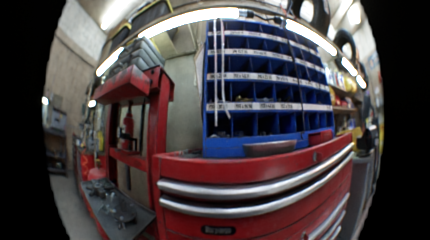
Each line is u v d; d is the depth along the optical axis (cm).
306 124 35.9
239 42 47.7
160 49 88.9
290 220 17.4
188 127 89.2
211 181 22.3
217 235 19.6
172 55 99.5
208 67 47.9
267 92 46.6
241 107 38.1
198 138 86.8
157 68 44.1
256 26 47.0
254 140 35.9
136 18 70.9
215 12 54.7
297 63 38.7
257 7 52.2
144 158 46.2
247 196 18.8
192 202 21.7
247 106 37.9
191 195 20.0
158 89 44.7
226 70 52.8
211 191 20.0
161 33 71.8
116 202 29.9
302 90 38.2
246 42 45.5
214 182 22.2
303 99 37.9
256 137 36.0
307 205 17.0
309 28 46.9
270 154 26.1
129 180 45.9
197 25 109.0
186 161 23.6
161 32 70.8
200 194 19.9
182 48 104.7
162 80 48.5
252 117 43.5
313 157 19.2
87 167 50.5
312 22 48.6
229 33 44.5
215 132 67.1
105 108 114.2
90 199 15.5
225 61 46.2
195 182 23.9
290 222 17.3
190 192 20.1
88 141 60.8
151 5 66.5
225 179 22.0
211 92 50.5
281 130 48.0
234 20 46.1
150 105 46.2
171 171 23.5
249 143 35.9
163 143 49.4
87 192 16.6
